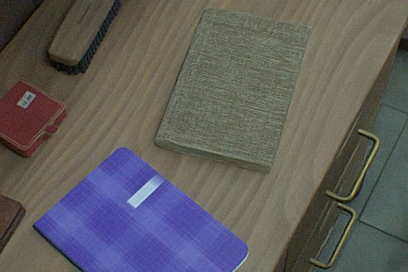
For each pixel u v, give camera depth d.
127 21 1.102
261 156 0.965
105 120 1.020
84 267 0.911
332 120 1.011
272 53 1.043
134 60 1.068
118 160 0.982
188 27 1.094
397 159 1.986
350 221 1.426
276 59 1.038
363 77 1.043
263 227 0.938
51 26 1.102
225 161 0.980
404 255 1.855
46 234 0.934
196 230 0.931
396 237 1.880
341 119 1.011
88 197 0.957
